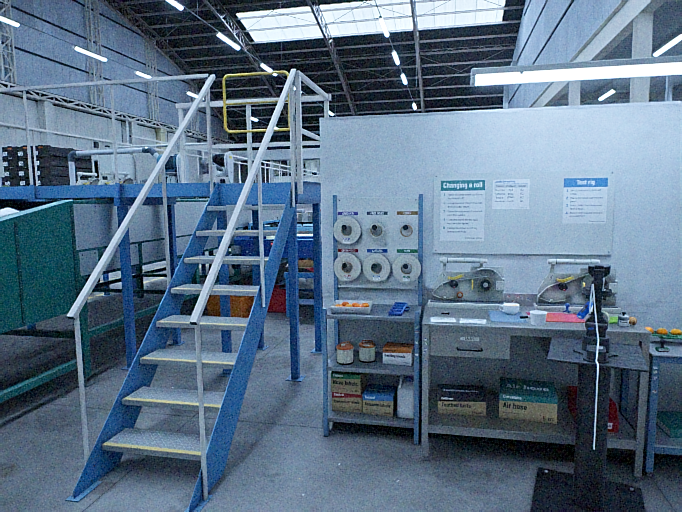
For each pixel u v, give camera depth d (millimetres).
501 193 3413
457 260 3402
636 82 9241
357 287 3674
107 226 4694
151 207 5385
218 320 3518
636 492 2729
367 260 3589
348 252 3658
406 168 3544
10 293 3660
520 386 3261
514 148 3378
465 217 3481
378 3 25274
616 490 2751
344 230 3646
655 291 3295
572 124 3286
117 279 7496
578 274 3282
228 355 3362
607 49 11369
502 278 3364
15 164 8200
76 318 2770
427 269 3593
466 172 3461
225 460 3015
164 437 3046
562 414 3202
